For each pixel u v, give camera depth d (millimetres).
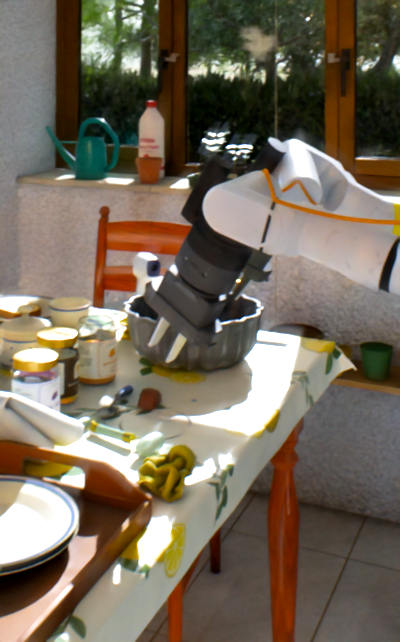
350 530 2508
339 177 1451
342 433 2626
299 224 1108
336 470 2631
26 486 1101
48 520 1033
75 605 910
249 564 2337
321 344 1757
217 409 1429
